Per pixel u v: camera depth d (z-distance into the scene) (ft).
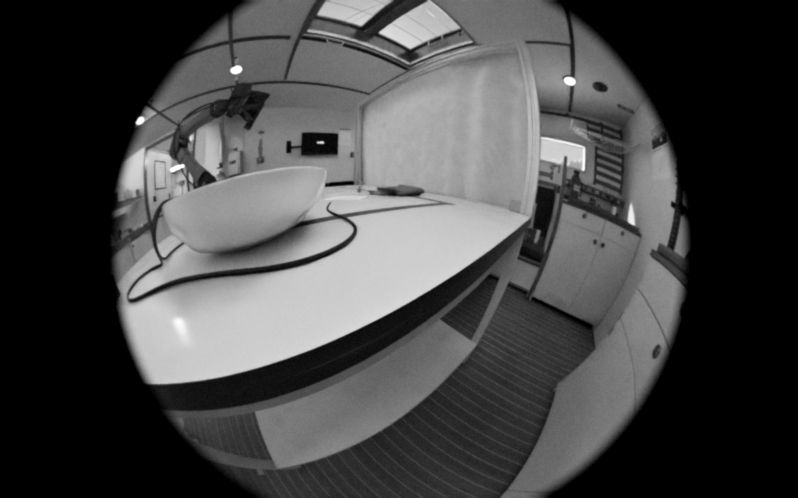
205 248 0.249
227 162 3.666
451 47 1.878
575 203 2.412
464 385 2.018
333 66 2.538
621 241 1.439
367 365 0.326
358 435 0.906
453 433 1.242
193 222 0.181
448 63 1.317
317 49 1.638
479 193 1.811
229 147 3.463
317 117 5.690
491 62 0.974
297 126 5.284
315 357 0.178
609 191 2.190
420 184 2.582
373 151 3.347
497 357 2.442
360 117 3.259
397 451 1.023
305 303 0.248
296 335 0.185
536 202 4.403
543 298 3.511
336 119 6.340
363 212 0.906
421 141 2.324
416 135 2.365
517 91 0.997
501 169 1.556
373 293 0.292
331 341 0.192
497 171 1.594
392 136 2.728
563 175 2.471
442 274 0.360
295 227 0.634
